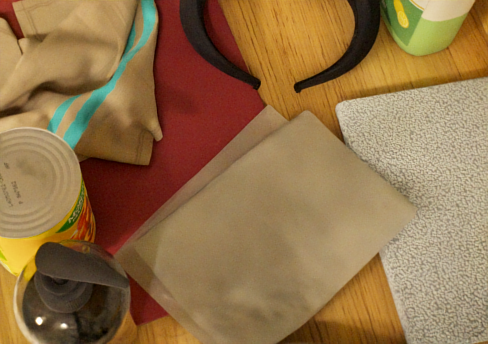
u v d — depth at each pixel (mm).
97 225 615
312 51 696
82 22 665
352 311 593
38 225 510
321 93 677
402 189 621
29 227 510
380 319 591
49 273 416
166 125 656
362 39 669
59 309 455
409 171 628
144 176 635
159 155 643
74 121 617
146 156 636
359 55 669
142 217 619
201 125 656
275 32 704
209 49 665
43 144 536
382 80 684
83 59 649
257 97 669
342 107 653
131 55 644
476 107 655
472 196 619
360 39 669
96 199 625
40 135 539
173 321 587
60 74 641
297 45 698
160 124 656
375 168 628
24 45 676
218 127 656
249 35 702
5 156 531
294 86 666
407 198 617
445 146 638
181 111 662
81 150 628
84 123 619
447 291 585
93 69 658
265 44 698
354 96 676
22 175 525
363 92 678
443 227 607
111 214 620
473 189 622
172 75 677
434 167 630
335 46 698
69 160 531
